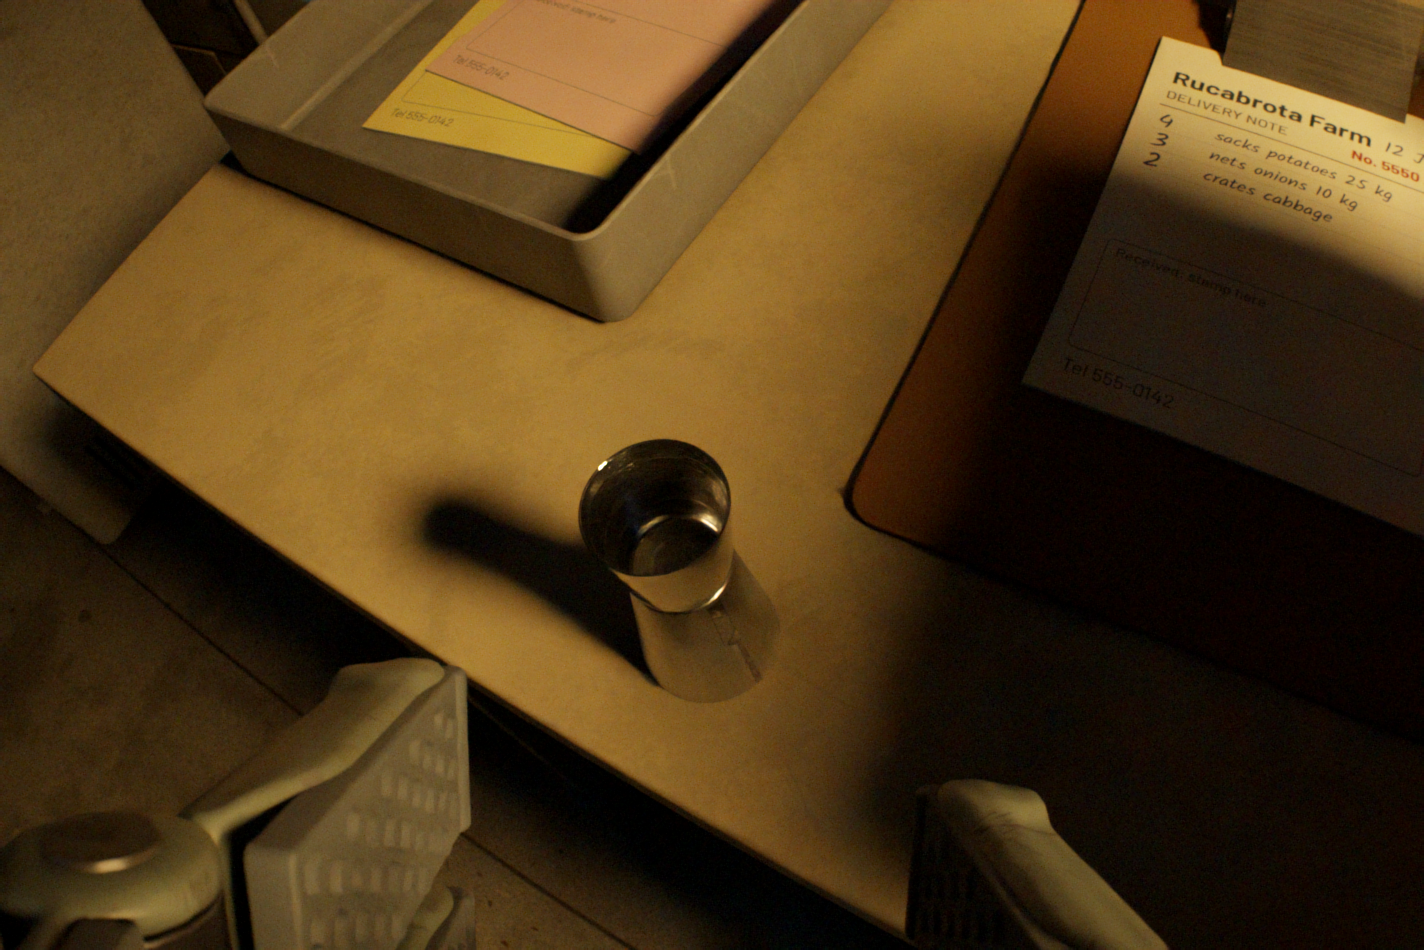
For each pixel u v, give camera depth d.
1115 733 0.269
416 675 0.096
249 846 0.058
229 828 0.063
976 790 0.100
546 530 0.341
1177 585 0.283
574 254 0.346
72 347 0.446
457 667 0.104
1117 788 0.261
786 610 0.309
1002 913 0.078
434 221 0.392
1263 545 0.283
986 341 0.340
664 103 0.429
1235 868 0.242
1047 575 0.294
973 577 0.302
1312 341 0.312
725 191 0.394
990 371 0.334
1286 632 0.268
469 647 0.324
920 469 0.321
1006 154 0.387
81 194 1.235
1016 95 0.404
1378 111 0.357
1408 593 0.264
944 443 0.324
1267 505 0.289
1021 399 0.326
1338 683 0.257
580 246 0.341
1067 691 0.279
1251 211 0.344
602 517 0.253
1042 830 0.092
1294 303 0.320
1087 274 0.344
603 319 0.376
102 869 0.051
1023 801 0.098
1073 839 0.257
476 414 0.372
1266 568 0.279
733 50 0.440
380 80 0.492
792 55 0.391
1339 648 0.262
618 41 0.460
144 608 1.473
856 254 0.375
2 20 1.030
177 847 0.055
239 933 0.063
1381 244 0.325
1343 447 0.290
